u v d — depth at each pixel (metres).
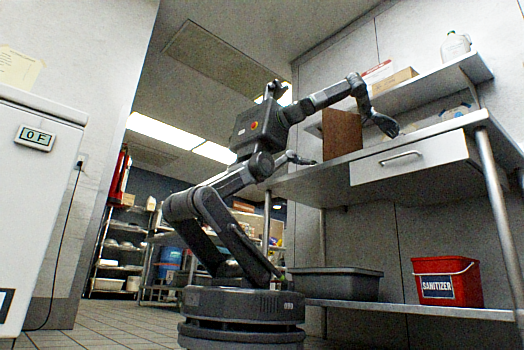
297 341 1.164
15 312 0.968
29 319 1.539
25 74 1.810
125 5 2.375
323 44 2.966
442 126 1.205
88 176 1.893
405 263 1.785
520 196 1.477
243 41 3.040
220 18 2.798
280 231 8.539
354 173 1.463
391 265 1.842
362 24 2.646
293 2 2.602
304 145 2.742
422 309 1.109
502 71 1.704
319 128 2.354
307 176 1.722
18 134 1.083
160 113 4.377
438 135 1.215
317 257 2.268
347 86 1.533
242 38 3.004
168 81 3.692
